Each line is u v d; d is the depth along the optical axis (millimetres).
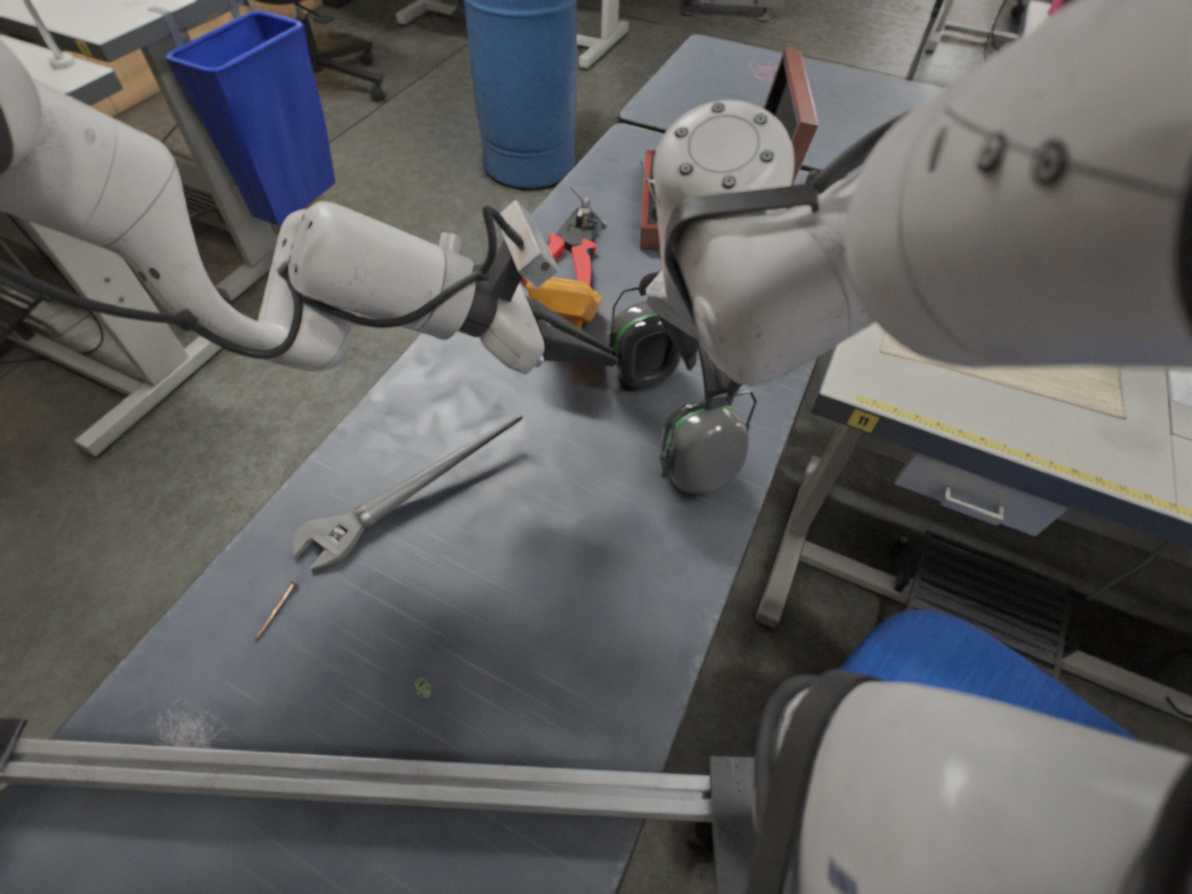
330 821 539
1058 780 158
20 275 375
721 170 334
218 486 1596
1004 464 761
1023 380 827
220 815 539
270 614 644
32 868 514
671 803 525
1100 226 113
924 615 947
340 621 641
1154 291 111
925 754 171
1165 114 98
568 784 533
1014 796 155
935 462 812
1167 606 1462
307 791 525
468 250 2166
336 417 1732
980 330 164
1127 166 105
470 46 2081
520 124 2175
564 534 704
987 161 135
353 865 521
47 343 1802
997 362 178
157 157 439
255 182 1678
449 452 766
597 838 536
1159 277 109
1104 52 110
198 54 1528
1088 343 138
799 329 314
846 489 1631
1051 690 883
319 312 545
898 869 159
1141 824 151
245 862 520
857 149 309
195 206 2124
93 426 1635
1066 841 148
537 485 741
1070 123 115
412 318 523
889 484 1643
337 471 746
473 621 644
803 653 1380
